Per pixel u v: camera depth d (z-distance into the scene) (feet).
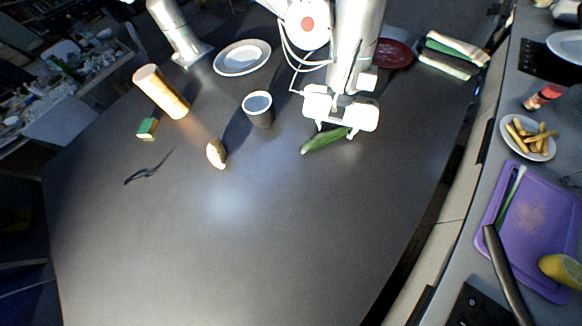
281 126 1.881
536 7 2.421
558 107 1.492
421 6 8.168
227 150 1.824
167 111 2.040
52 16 8.246
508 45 2.057
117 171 1.891
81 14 9.070
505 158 1.343
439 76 1.956
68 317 1.200
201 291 1.236
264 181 1.611
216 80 2.412
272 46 2.637
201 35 9.248
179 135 2.015
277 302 1.157
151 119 2.112
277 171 1.642
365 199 1.423
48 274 4.047
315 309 1.110
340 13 1.007
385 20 7.743
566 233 1.002
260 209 1.494
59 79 4.331
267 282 1.227
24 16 12.320
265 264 1.287
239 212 1.503
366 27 0.989
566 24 2.100
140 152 1.977
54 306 3.640
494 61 2.511
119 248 1.456
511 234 1.057
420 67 2.060
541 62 1.746
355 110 1.433
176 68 2.734
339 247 1.282
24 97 4.206
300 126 1.851
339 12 1.011
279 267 1.267
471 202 1.249
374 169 1.533
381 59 2.144
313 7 1.010
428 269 1.347
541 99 1.376
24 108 3.952
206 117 2.092
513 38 2.091
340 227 1.349
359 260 1.222
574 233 0.990
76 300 1.258
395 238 1.256
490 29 2.545
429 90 1.872
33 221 4.967
